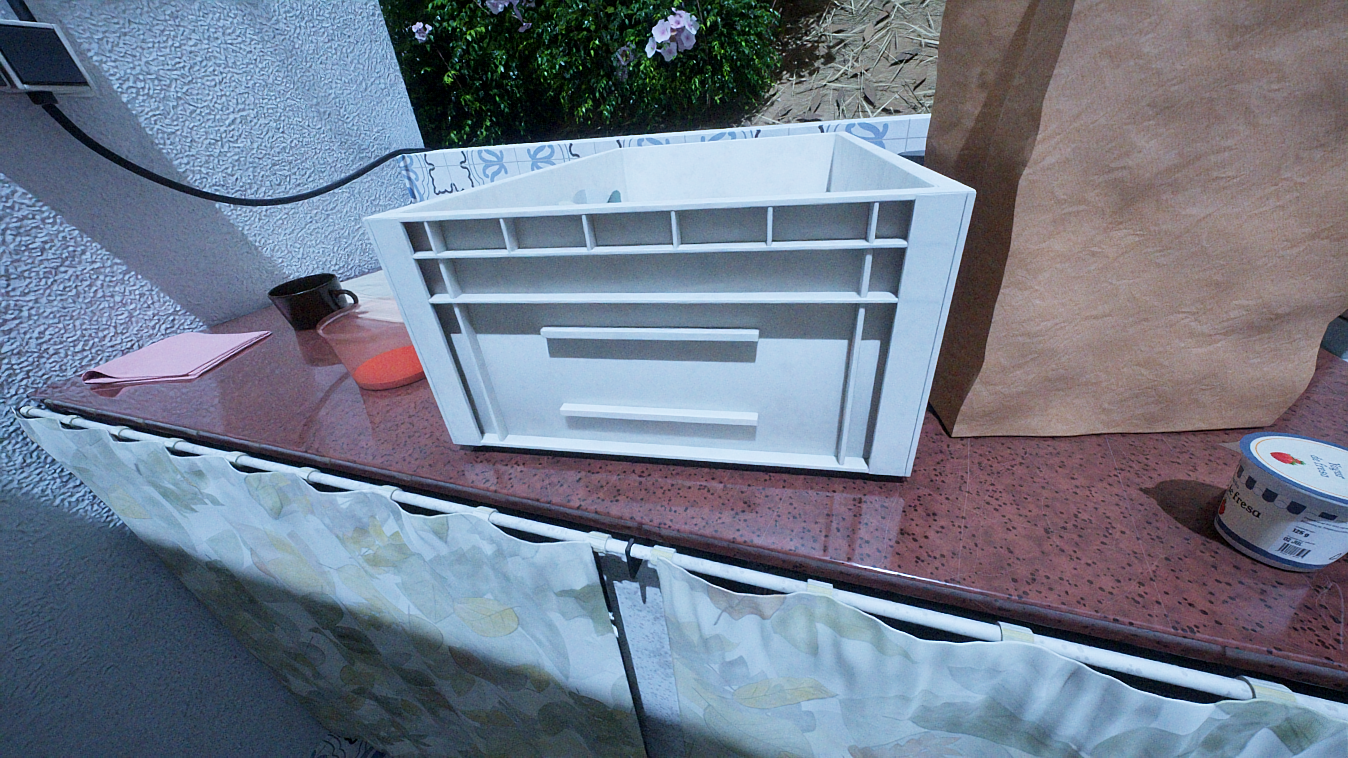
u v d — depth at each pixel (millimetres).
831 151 759
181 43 747
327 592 602
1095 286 327
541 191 547
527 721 582
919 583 290
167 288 758
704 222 297
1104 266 321
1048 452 377
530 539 787
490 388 400
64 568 680
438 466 423
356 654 682
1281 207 299
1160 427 383
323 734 1081
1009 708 285
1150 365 354
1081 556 293
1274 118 273
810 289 306
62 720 692
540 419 413
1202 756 254
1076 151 285
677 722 533
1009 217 309
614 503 365
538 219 318
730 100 1185
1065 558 293
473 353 376
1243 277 317
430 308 358
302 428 497
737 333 323
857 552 309
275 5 863
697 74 1266
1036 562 292
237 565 621
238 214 839
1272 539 269
